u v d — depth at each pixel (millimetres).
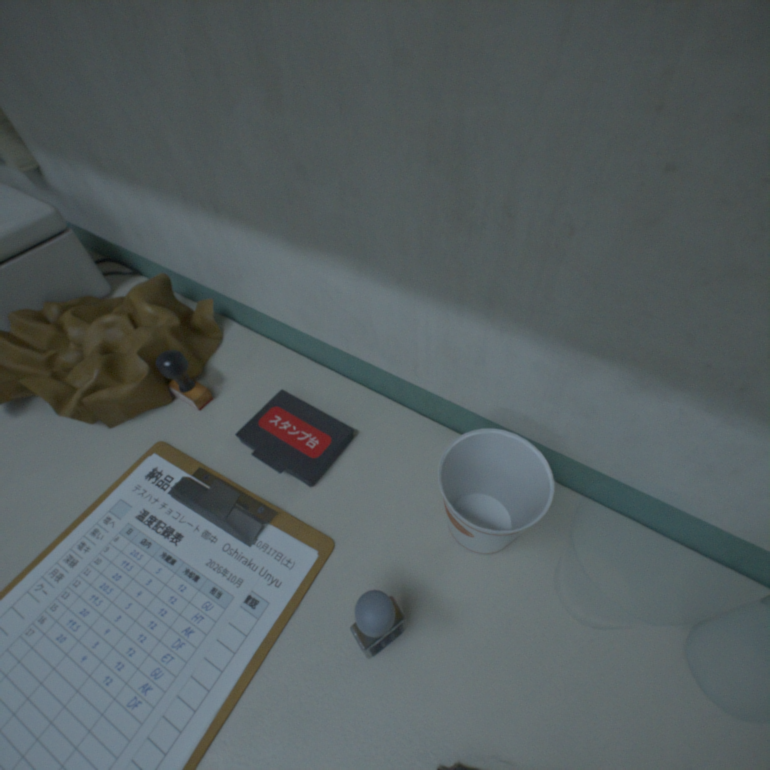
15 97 490
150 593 347
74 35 359
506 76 204
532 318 293
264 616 334
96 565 363
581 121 199
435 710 296
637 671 306
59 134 491
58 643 327
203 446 441
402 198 285
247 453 434
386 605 258
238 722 296
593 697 298
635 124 189
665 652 313
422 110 238
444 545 368
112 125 418
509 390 357
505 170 234
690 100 174
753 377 236
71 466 432
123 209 530
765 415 247
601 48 178
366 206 307
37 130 515
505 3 186
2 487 419
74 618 338
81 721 296
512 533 290
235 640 324
